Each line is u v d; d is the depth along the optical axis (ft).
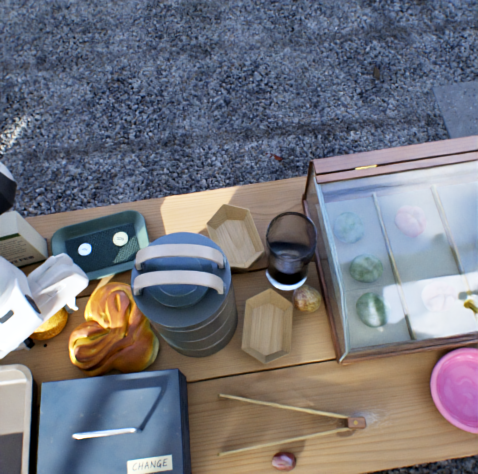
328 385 2.631
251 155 6.479
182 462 2.259
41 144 6.661
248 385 2.646
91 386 2.400
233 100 6.829
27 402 2.478
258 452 2.519
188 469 2.399
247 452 2.521
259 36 7.271
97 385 2.401
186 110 6.797
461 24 7.212
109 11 7.543
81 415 2.351
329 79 6.938
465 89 6.742
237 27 7.317
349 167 2.523
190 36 7.297
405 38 7.129
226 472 2.489
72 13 7.589
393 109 6.672
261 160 6.443
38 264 2.953
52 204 6.369
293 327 2.755
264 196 3.072
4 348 2.174
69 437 2.315
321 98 6.790
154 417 2.335
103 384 2.401
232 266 2.733
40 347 2.763
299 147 6.499
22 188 6.416
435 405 2.574
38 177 6.472
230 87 6.976
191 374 2.678
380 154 2.545
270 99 6.873
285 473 2.478
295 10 7.480
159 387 2.387
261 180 6.319
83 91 6.966
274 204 3.048
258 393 2.628
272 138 6.590
